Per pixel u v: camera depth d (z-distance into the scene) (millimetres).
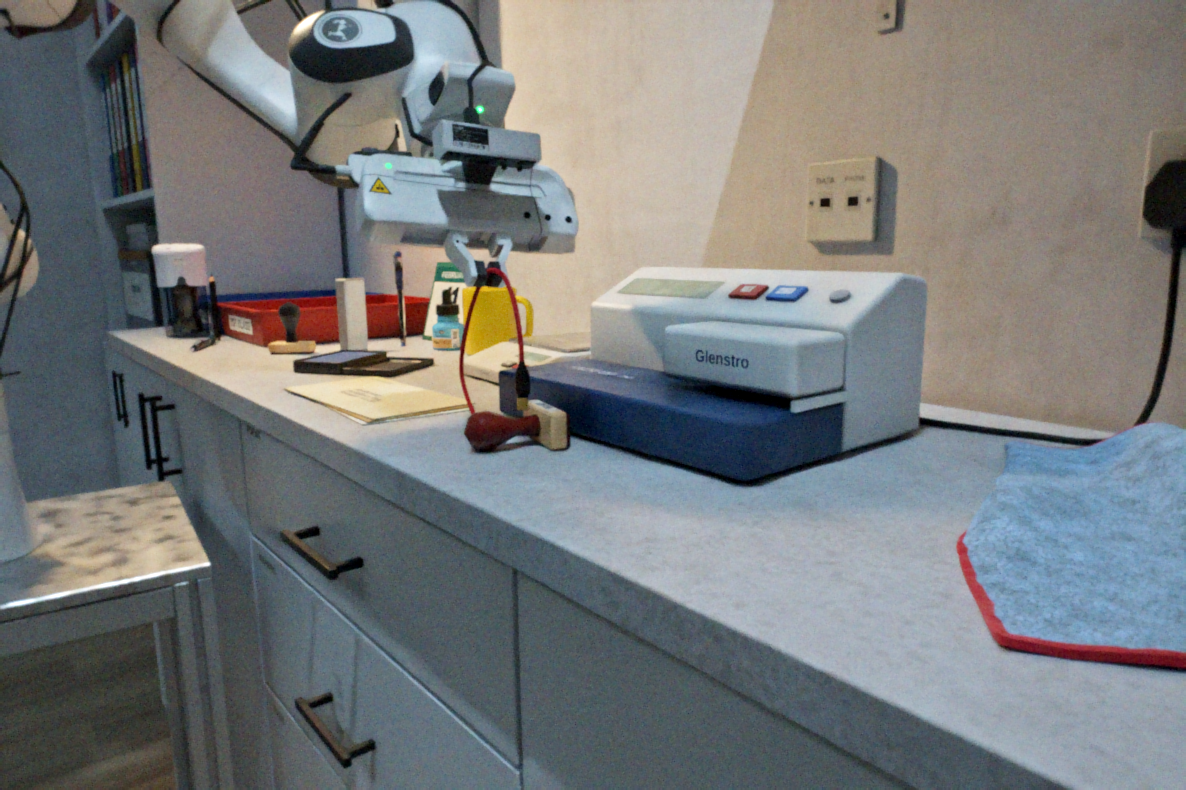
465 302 1150
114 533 990
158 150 1614
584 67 1151
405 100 736
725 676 347
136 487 1179
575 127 1183
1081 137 672
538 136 694
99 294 2275
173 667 1218
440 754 636
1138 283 653
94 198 2203
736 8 931
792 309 629
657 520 470
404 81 737
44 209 2169
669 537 442
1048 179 696
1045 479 485
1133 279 656
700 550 423
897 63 788
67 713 1858
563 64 1187
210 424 1087
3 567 889
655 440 587
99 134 2184
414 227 686
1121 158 652
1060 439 632
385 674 706
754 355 567
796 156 892
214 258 1706
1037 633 321
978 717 273
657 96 1046
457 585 577
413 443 657
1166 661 299
